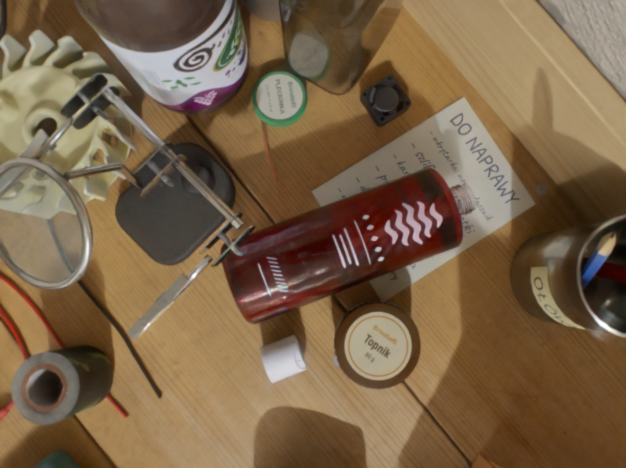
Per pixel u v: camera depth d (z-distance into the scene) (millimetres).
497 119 419
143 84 355
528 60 338
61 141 379
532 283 366
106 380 379
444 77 421
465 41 384
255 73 419
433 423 397
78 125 320
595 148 342
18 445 391
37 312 397
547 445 397
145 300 402
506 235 411
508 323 404
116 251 405
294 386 398
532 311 391
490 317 405
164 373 397
